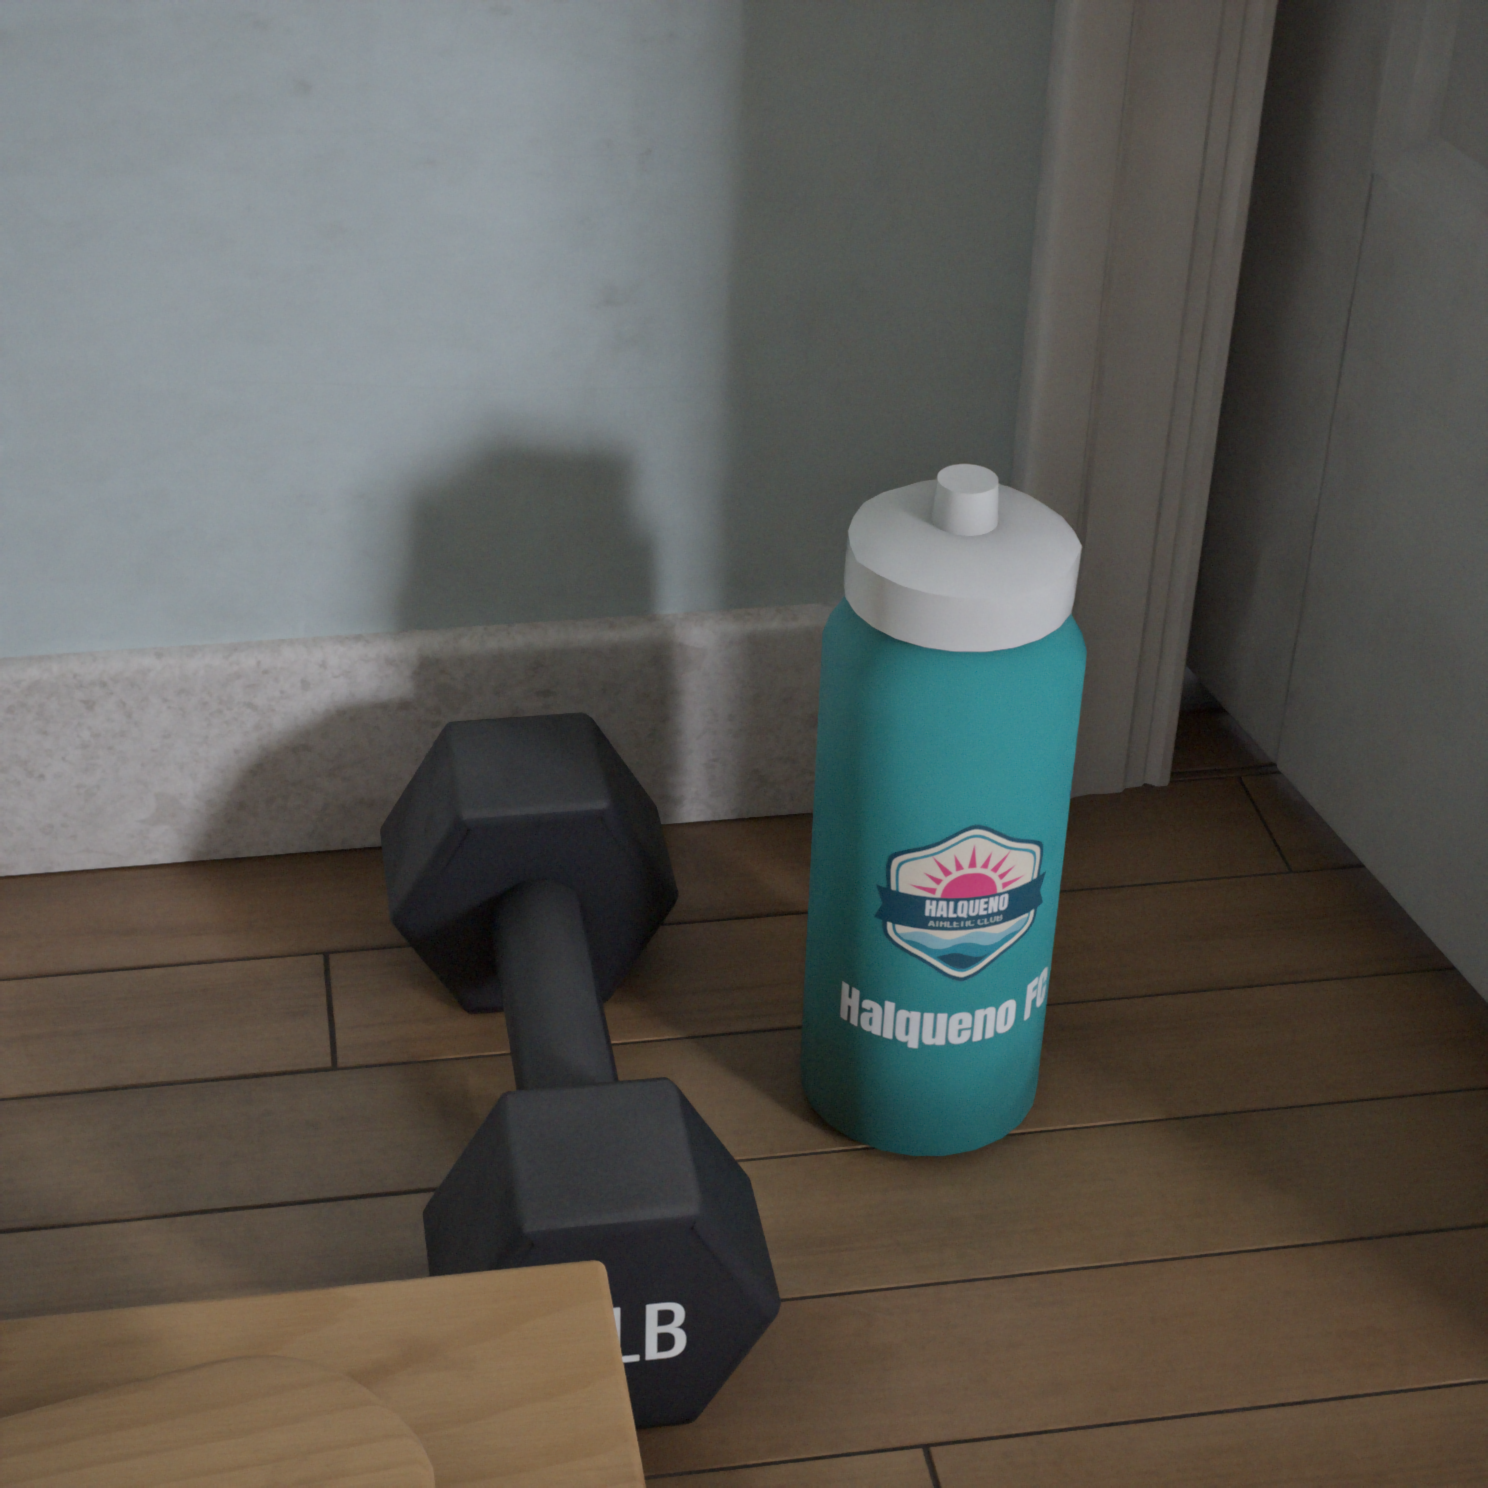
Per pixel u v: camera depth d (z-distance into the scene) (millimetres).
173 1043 860
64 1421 526
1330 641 921
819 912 799
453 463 879
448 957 857
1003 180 856
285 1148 823
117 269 824
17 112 792
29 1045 857
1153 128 844
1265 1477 730
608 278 852
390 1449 523
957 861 759
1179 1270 792
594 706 928
